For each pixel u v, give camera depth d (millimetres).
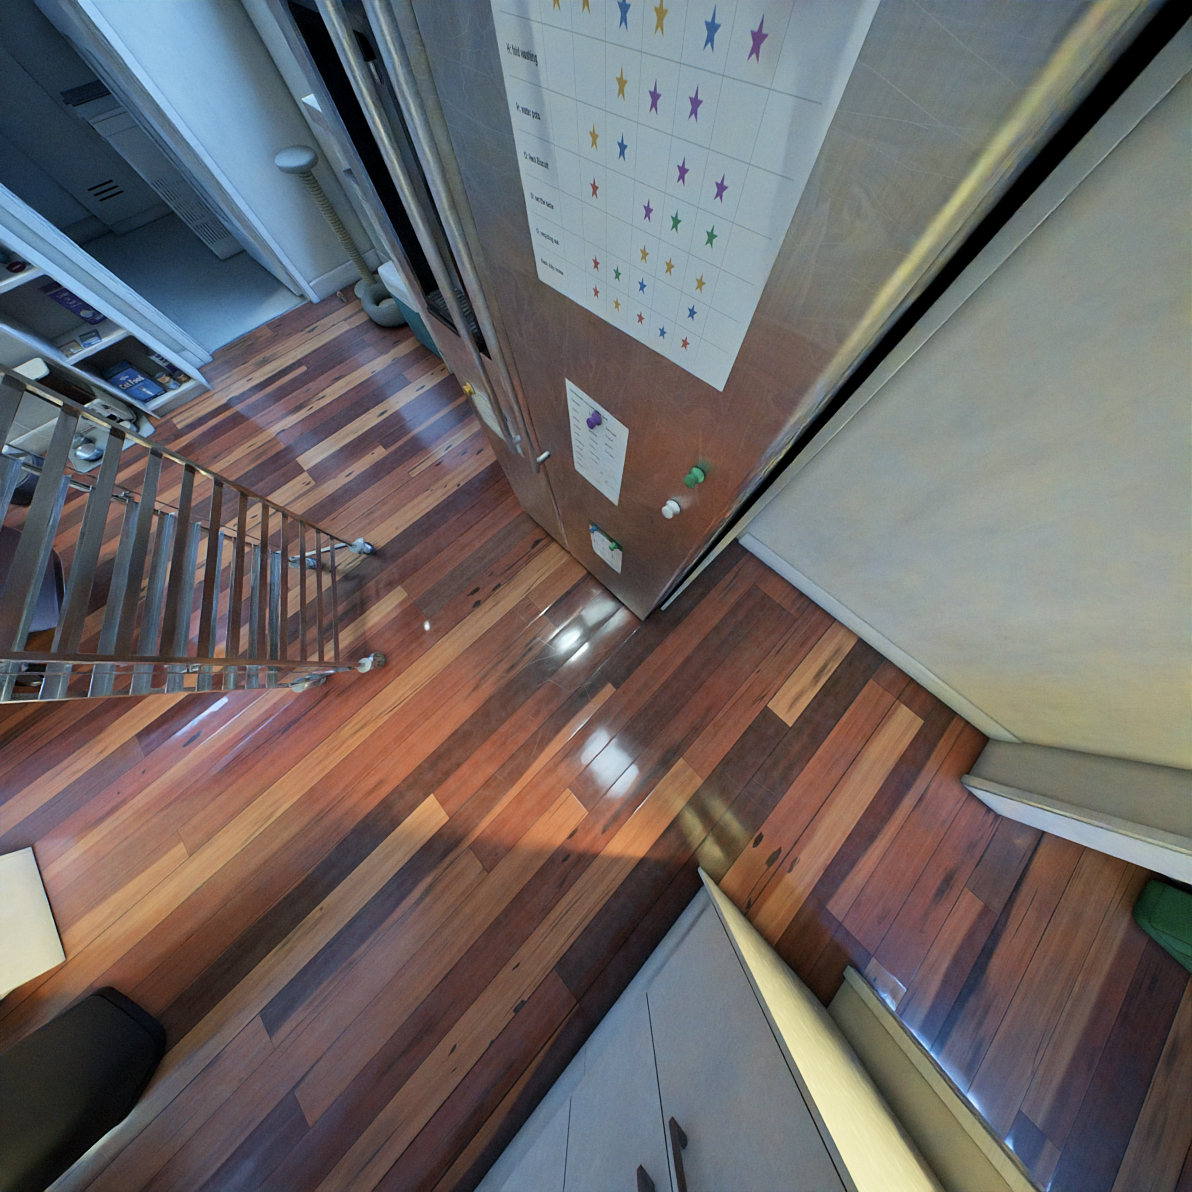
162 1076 935
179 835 1128
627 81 178
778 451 300
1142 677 699
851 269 166
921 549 855
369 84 266
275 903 1057
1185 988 929
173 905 1064
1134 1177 821
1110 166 373
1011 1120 858
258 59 1406
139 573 659
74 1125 793
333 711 1245
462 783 1153
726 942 777
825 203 157
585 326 336
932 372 602
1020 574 729
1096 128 152
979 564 777
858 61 125
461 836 1101
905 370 627
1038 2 98
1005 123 114
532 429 661
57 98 1925
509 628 1329
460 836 1101
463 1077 915
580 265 286
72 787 1187
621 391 367
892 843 1059
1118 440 504
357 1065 930
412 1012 962
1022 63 105
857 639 1272
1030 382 526
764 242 183
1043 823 941
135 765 1205
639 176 205
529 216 289
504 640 1313
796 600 1330
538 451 728
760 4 132
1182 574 553
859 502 888
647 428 380
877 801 1097
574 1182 641
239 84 1414
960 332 543
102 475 649
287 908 1052
